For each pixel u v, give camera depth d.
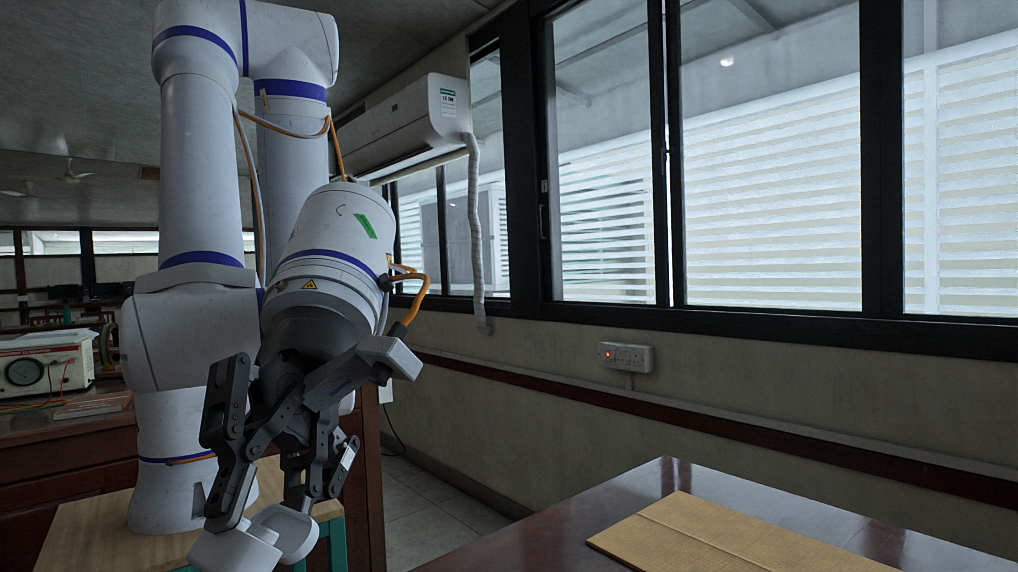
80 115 4.552
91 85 3.822
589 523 0.718
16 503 1.259
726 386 1.611
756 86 2.592
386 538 2.395
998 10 1.896
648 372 1.838
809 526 0.686
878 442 1.289
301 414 0.379
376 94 3.316
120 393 1.588
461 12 2.406
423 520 2.550
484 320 2.508
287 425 0.364
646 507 0.749
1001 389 1.118
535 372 2.294
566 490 2.209
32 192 7.583
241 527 0.316
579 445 2.131
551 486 2.283
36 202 8.293
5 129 5.275
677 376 1.746
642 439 1.878
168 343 0.486
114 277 9.957
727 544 0.644
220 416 0.337
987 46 1.895
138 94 3.896
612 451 1.993
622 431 1.948
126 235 12.554
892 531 0.666
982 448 1.148
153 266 10.346
